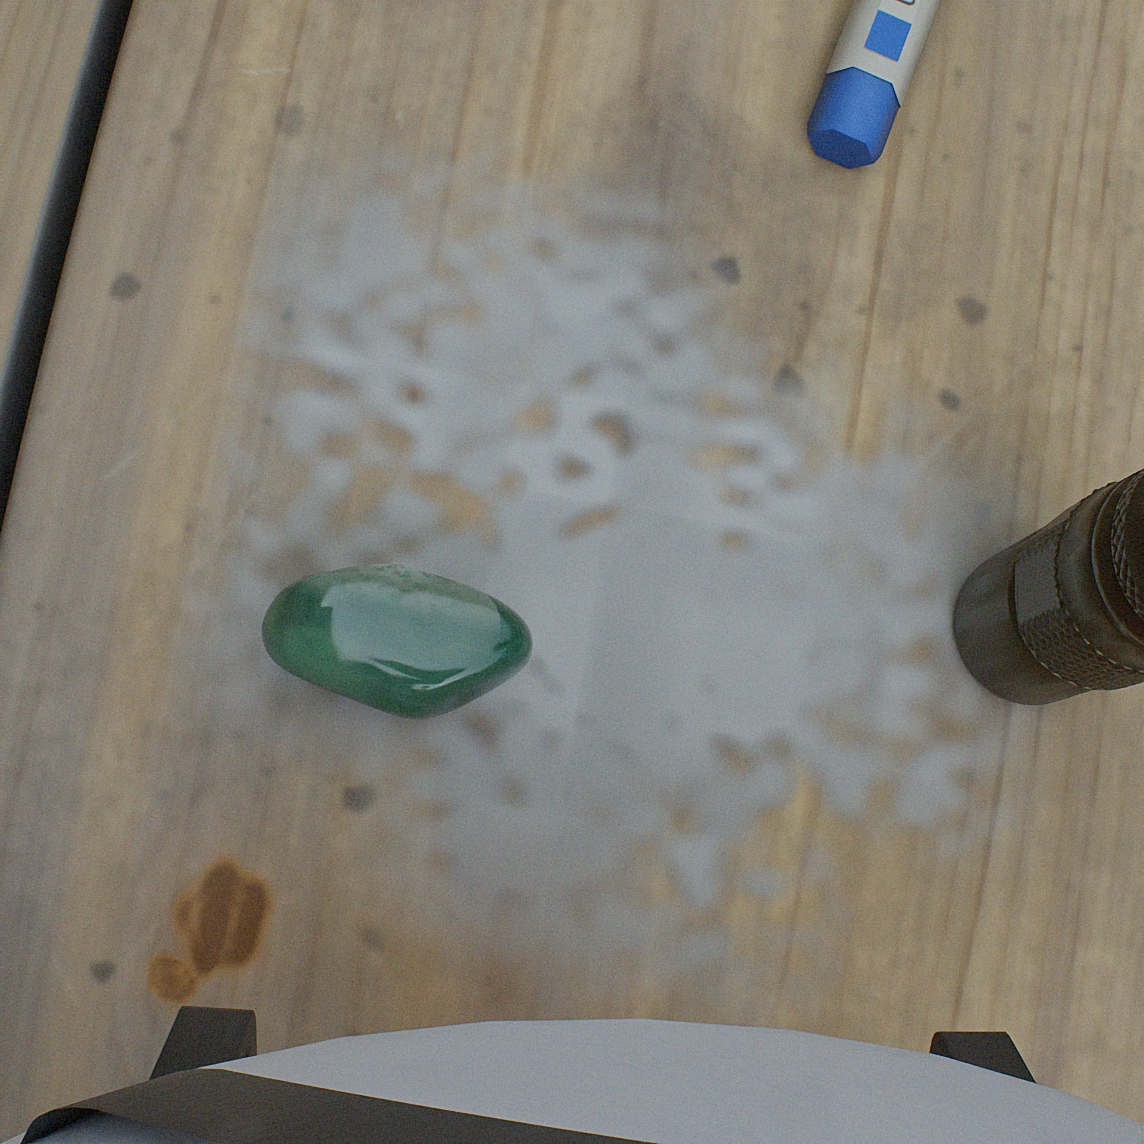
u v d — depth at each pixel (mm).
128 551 257
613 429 270
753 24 286
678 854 258
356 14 278
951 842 264
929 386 277
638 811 258
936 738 267
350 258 269
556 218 275
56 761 250
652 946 256
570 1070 57
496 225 274
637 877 257
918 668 268
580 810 257
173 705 254
